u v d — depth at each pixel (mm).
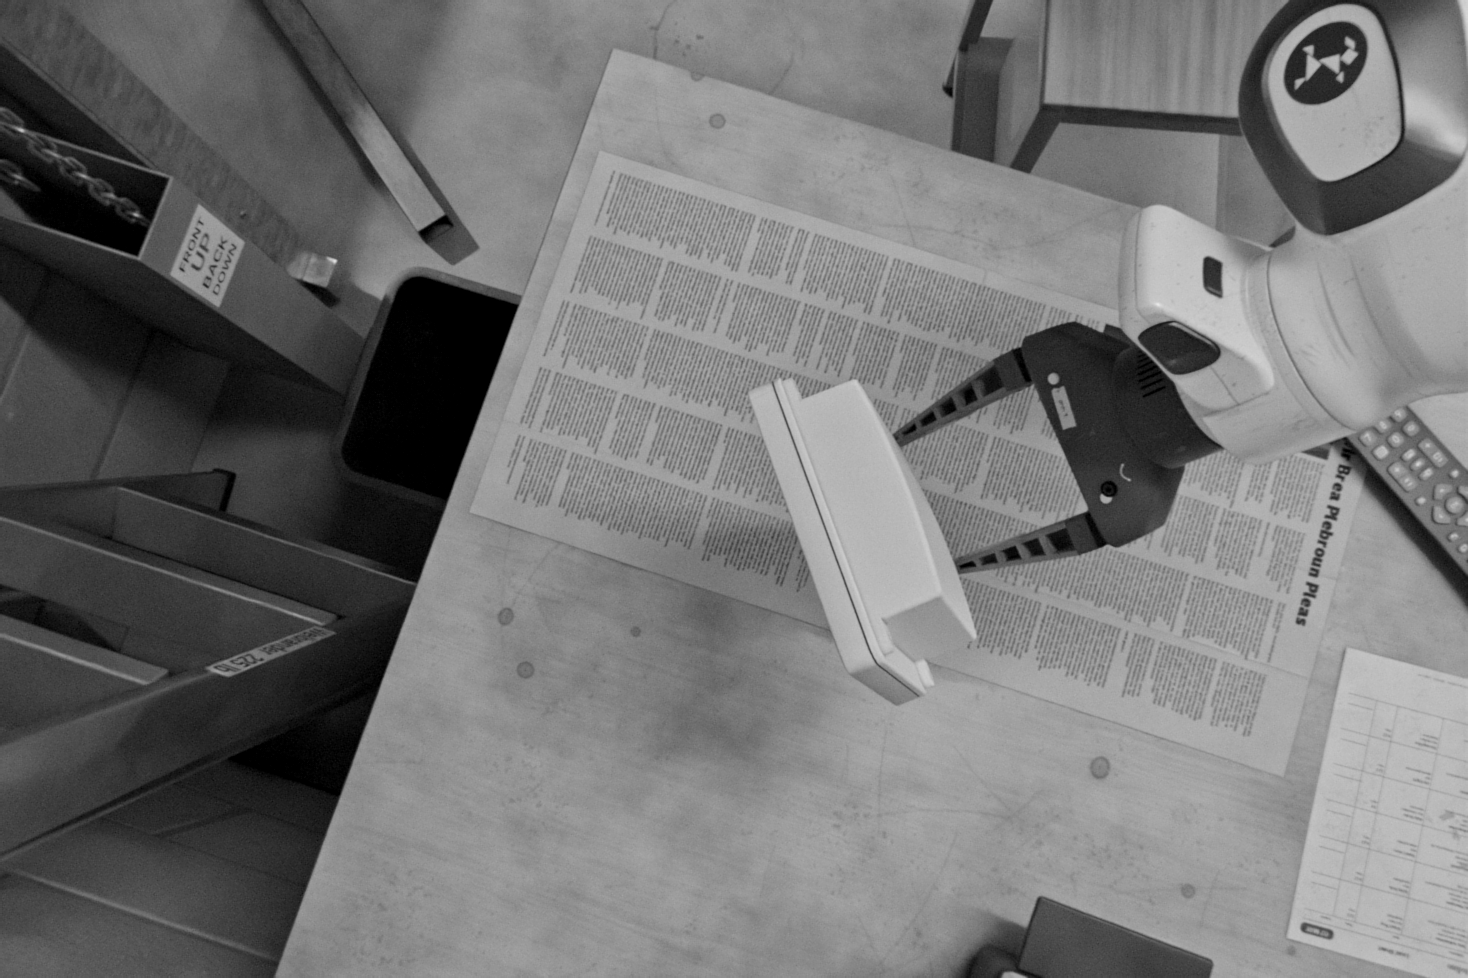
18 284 1239
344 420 1312
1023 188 863
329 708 1200
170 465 1649
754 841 806
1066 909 731
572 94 1780
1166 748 812
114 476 1524
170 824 1260
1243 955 795
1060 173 1500
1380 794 808
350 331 1501
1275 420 508
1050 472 836
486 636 824
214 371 1684
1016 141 1166
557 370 846
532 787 811
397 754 814
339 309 1740
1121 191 1497
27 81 1074
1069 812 807
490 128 1774
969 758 812
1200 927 798
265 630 1112
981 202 861
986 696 817
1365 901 799
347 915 800
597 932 798
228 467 1711
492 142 1771
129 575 1114
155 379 1545
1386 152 452
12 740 674
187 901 1045
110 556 1111
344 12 1798
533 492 835
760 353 847
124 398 1492
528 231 1754
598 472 837
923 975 794
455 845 806
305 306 1357
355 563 1385
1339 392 488
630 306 852
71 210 1285
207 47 1791
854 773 811
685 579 827
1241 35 1065
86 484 1351
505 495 835
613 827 807
